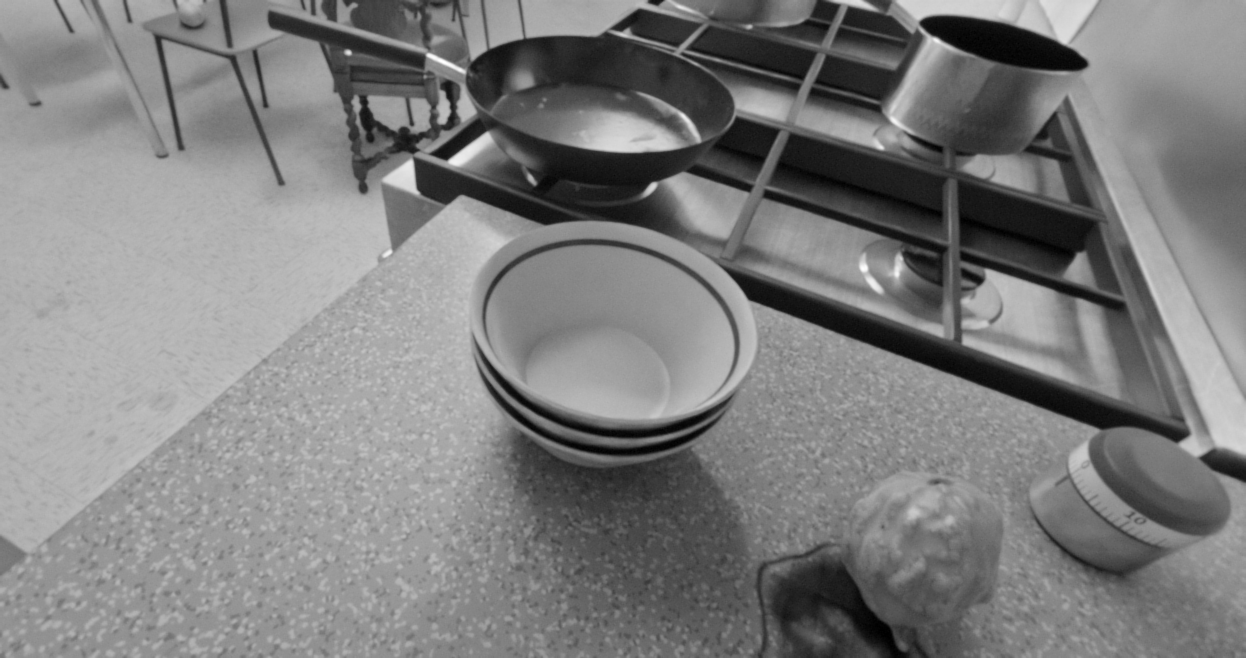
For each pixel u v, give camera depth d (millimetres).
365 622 261
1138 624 295
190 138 2204
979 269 518
